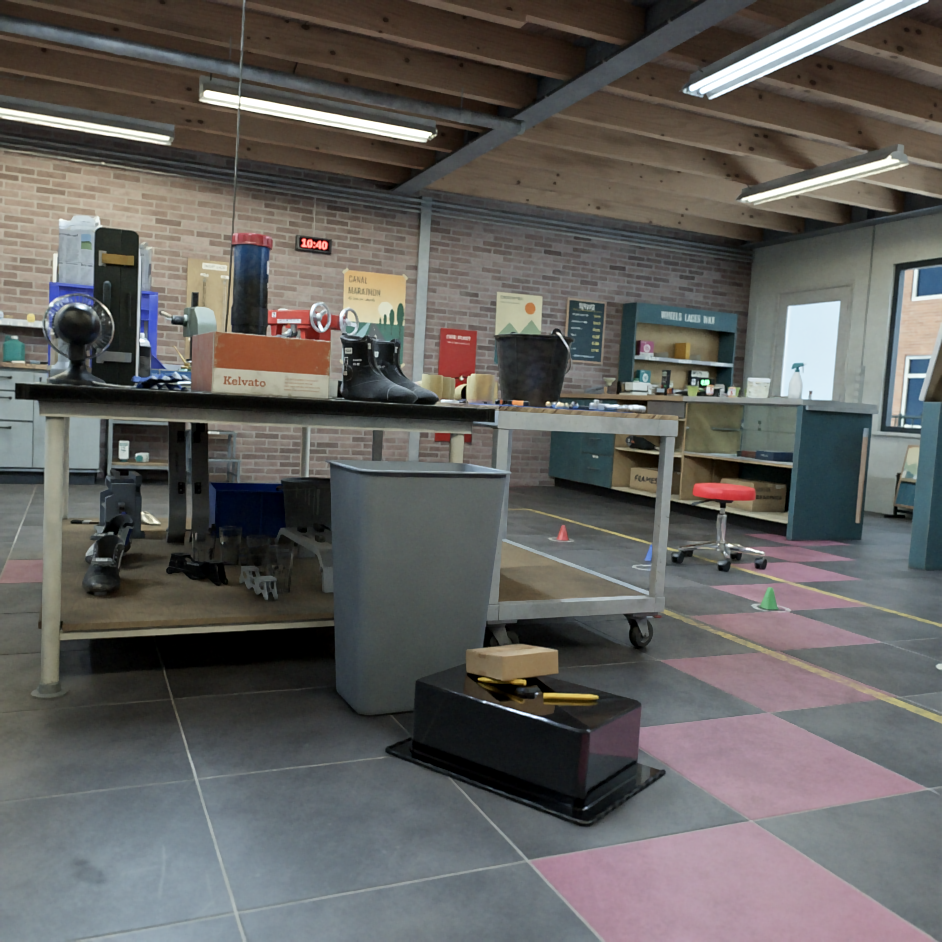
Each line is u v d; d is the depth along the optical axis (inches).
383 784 72.02
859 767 81.37
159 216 290.10
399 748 79.19
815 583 173.94
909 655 122.68
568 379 357.93
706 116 247.87
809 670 112.22
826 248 351.16
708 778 76.93
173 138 257.73
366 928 52.33
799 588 167.72
